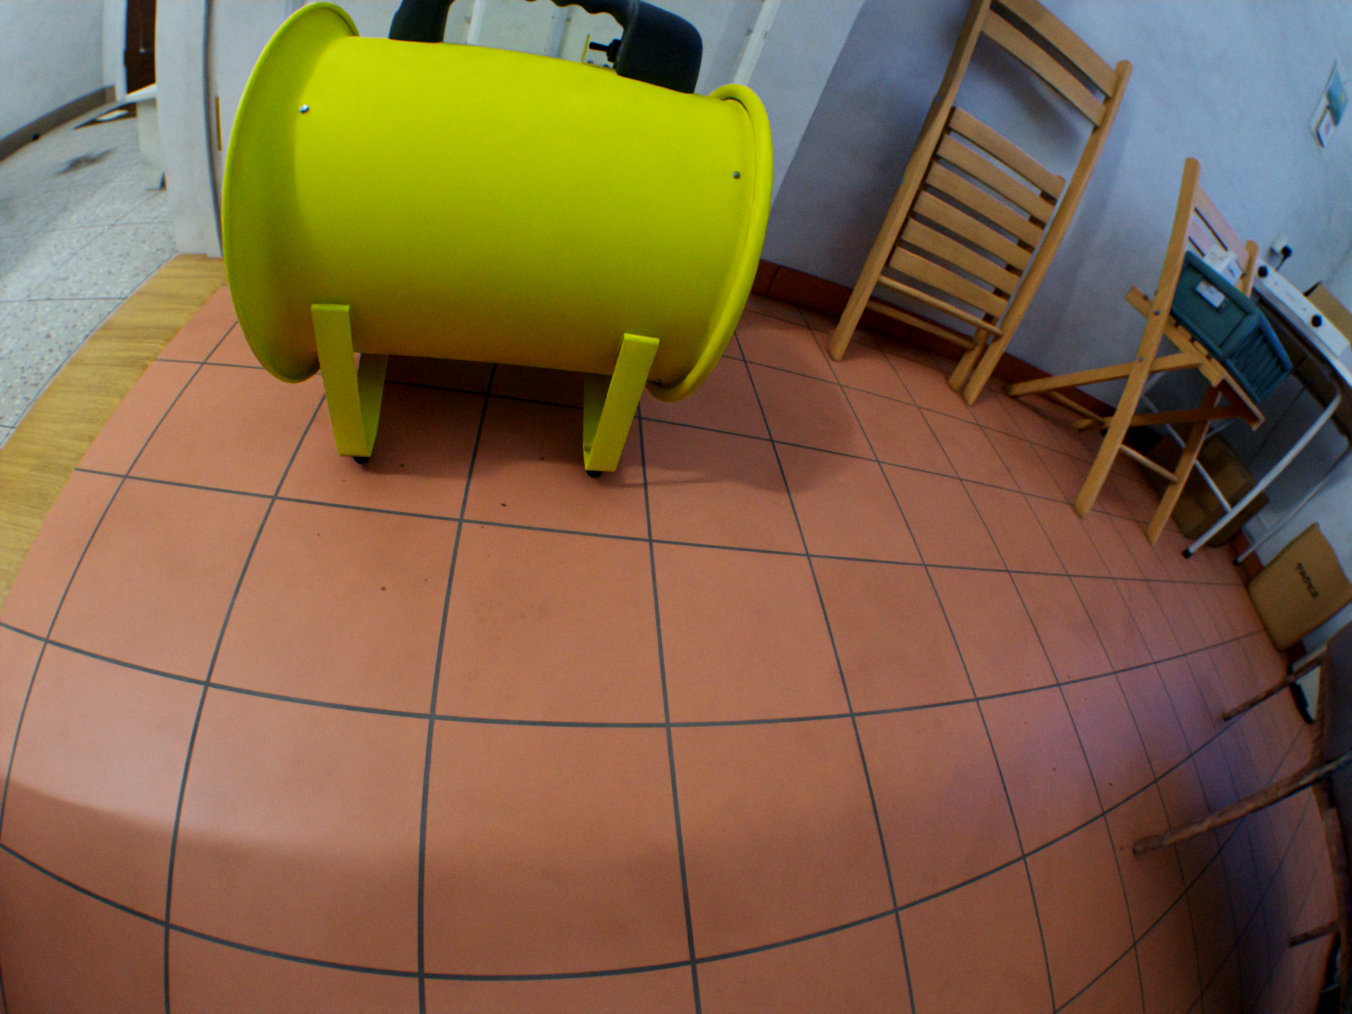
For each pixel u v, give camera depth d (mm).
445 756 354
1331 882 433
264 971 202
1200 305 695
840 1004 296
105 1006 110
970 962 333
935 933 350
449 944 266
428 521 481
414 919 270
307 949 226
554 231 345
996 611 656
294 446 479
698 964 302
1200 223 863
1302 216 737
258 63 207
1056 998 307
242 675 329
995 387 1242
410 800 323
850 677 515
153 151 670
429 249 328
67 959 115
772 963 313
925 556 680
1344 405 707
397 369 599
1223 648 873
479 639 424
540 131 313
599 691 429
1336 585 833
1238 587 1191
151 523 365
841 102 751
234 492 422
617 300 396
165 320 517
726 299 411
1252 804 309
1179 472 972
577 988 271
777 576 574
